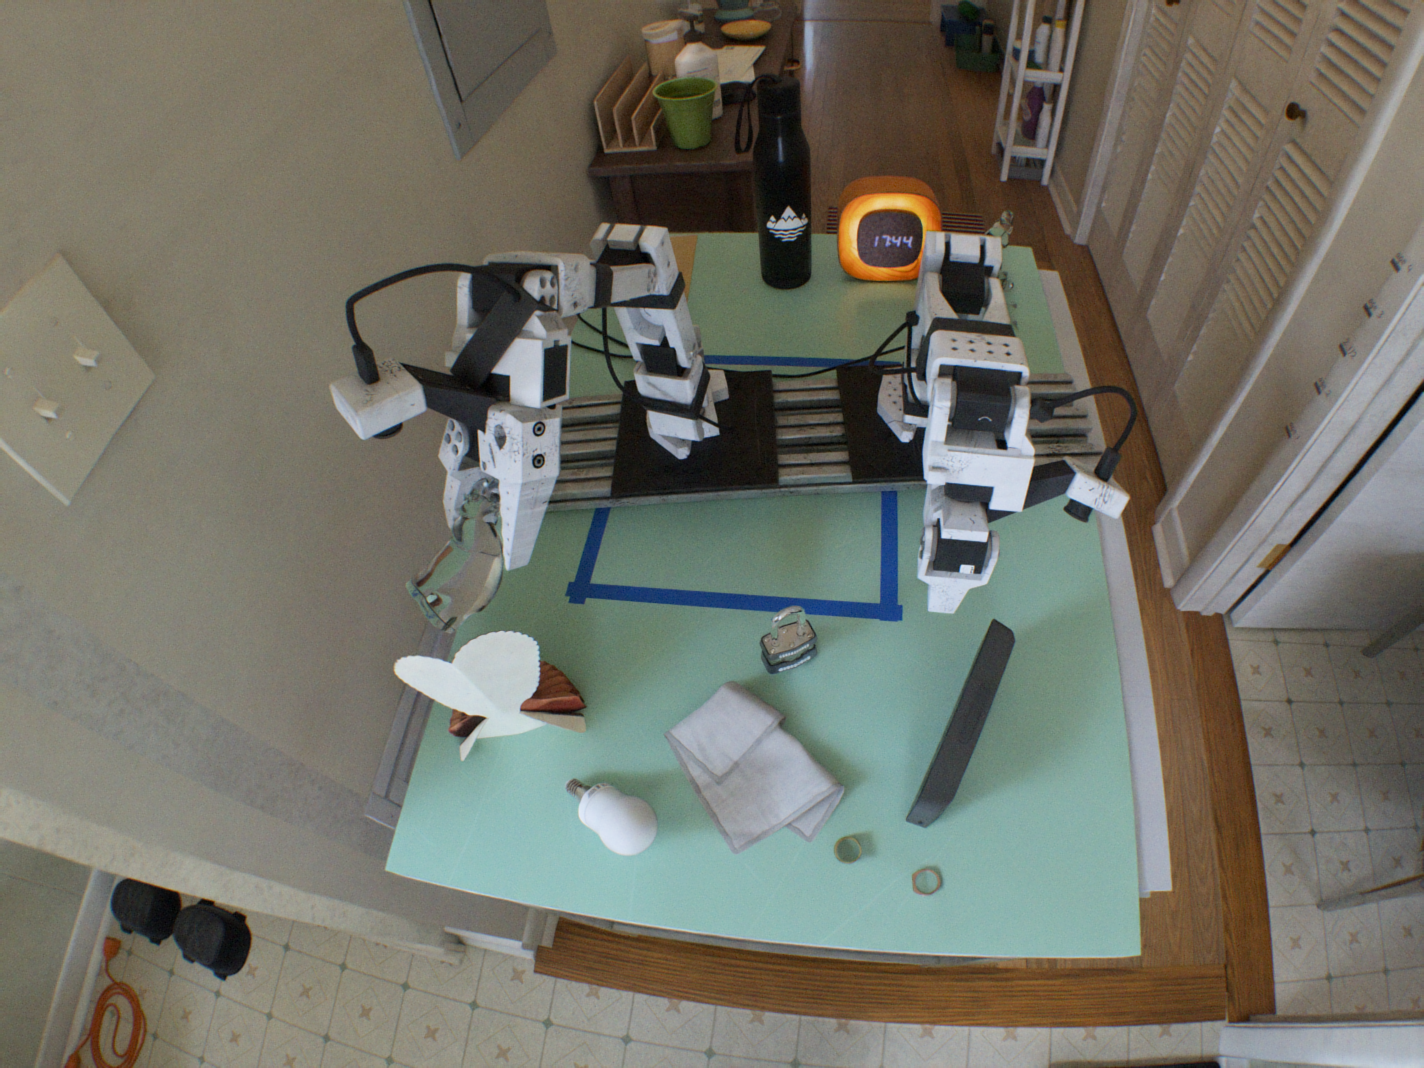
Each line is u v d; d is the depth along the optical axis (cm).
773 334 82.7
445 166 76.1
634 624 63.1
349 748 69.1
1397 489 98.9
